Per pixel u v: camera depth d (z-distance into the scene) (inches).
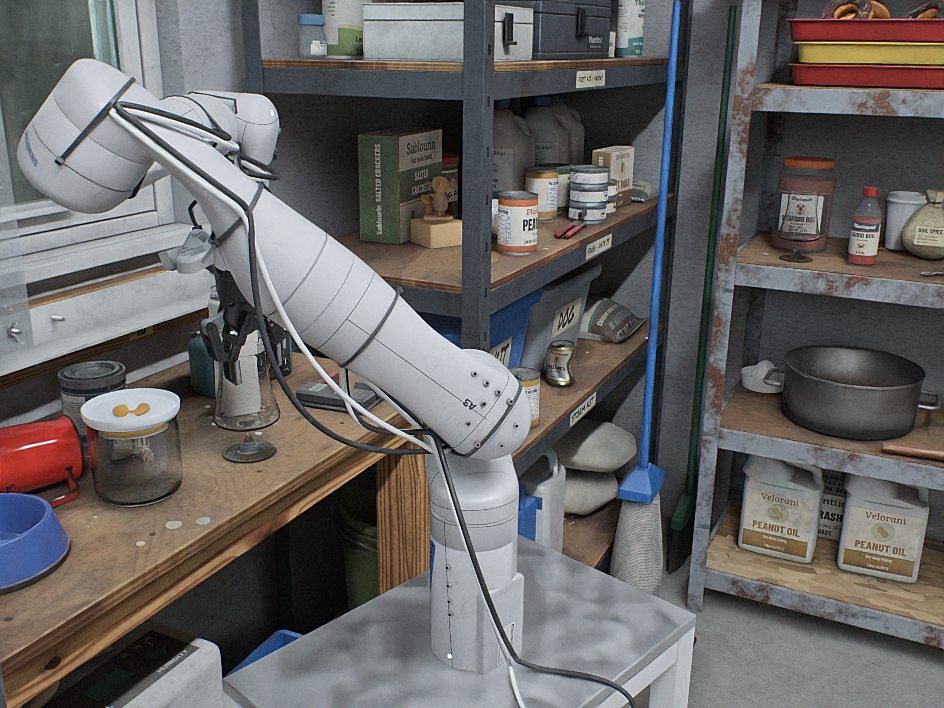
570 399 81.33
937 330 93.45
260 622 78.52
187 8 61.14
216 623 73.33
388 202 72.59
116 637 40.39
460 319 68.74
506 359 76.09
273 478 48.11
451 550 37.50
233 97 41.11
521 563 47.11
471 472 37.78
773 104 77.86
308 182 75.38
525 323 78.06
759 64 94.17
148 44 60.97
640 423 110.89
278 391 60.11
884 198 92.35
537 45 69.67
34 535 38.82
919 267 81.83
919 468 80.55
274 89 63.47
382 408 57.49
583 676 38.45
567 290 84.53
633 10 89.86
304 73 62.04
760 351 102.07
